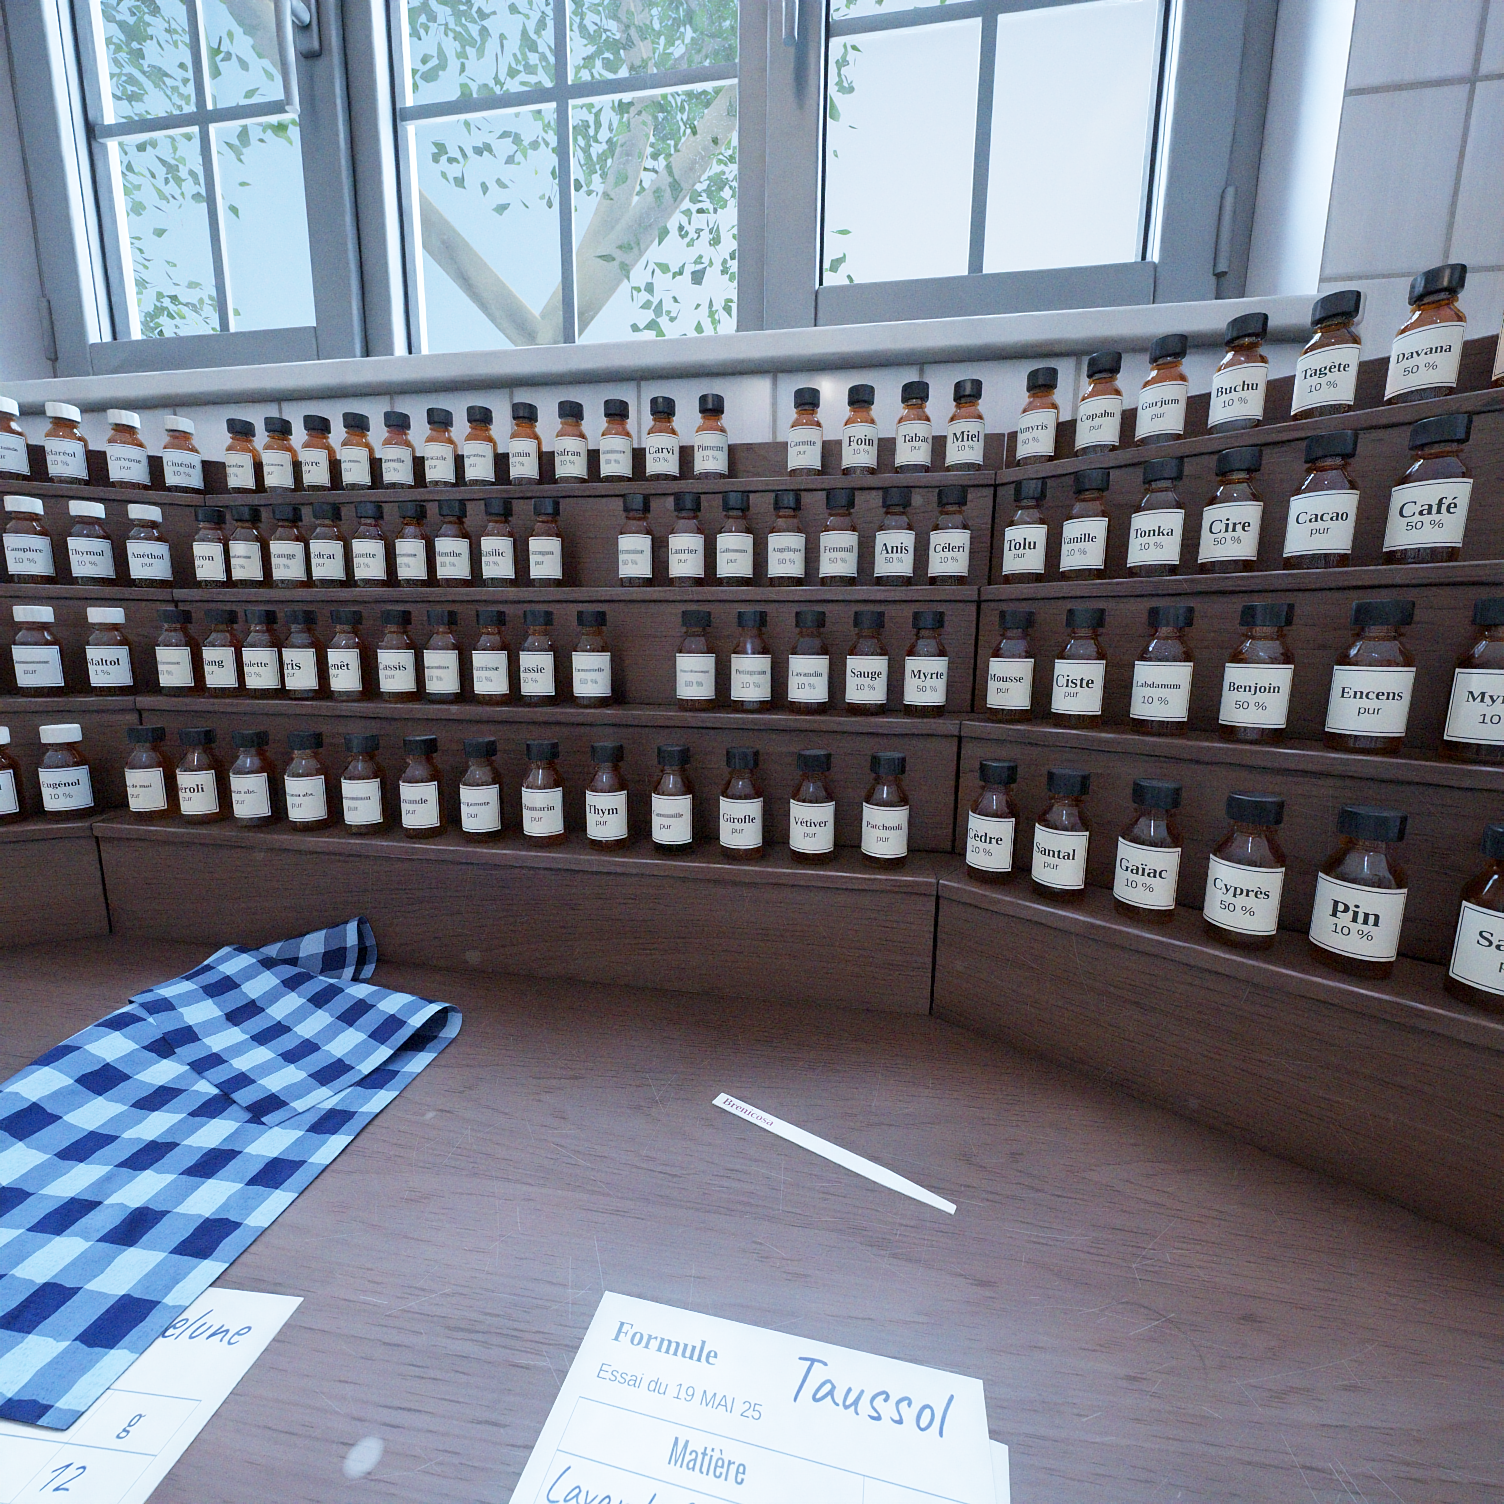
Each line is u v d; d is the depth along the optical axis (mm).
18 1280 272
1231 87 672
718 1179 330
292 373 753
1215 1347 253
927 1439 222
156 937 587
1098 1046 402
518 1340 253
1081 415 546
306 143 838
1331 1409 233
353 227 854
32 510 636
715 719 531
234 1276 277
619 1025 462
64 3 892
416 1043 437
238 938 572
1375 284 594
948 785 512
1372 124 577
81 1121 357
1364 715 357
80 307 926
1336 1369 246
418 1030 451
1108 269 714
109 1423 224
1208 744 397
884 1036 452
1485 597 360
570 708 560
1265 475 464
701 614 539
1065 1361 248
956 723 500
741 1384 238
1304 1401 235
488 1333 255
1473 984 299
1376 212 586
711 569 640
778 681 584
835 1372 242
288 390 761
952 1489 209
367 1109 374
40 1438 220
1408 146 576
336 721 594
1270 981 339
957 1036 453
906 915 470
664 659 598
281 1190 319
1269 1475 214
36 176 907
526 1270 281
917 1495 207
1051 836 415
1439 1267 287
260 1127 359
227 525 721
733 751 485
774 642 579
